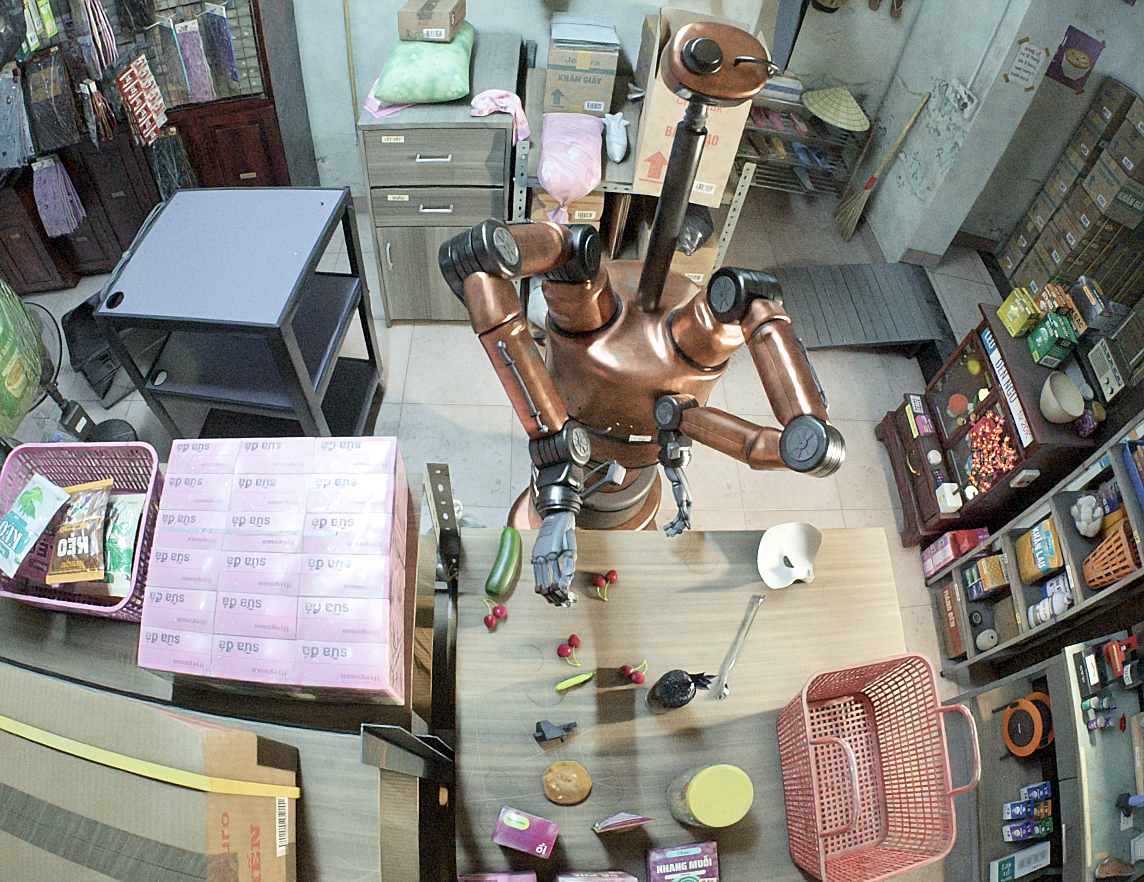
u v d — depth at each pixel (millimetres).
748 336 1144
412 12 1777
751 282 1139
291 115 2418
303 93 2507
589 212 2267
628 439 1395
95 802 363
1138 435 1499
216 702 862
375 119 1929
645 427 1358
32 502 818
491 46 2272
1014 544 1947
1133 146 2058
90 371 2264
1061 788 1356
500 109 1959
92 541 844
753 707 1205
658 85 1714
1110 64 2031
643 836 1058
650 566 1343
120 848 348
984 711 1926
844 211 3451
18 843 319
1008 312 1978
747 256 3307
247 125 2256
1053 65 2162
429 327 2856
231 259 1591
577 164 1961
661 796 1102
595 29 2095
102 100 1820
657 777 1121
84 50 1594
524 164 2036
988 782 1780
